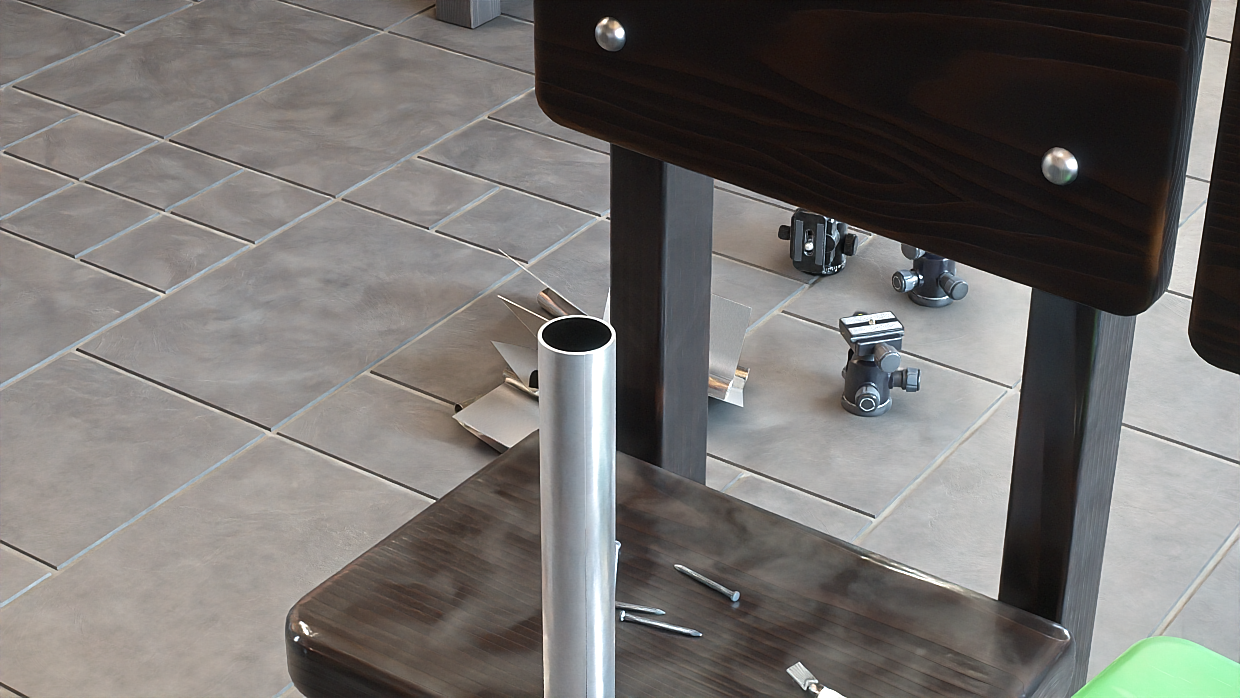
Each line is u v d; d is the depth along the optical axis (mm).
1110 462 1394
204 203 2823
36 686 2010
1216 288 1218
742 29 1329
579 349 1184
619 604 1369
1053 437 1353
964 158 1274
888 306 2607
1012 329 2563
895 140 1297
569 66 1422
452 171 2904
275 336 2541
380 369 2481
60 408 2409
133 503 2257
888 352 2331
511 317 2581
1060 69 1214
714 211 2811
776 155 1353
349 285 2643
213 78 3153
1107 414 1361
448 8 3313
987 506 2259
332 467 2313
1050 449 1358
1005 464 2324
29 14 3349
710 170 1389
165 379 2460
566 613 1226
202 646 2060
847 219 1342
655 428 1550
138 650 2055
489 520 1451
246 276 2660
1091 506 1389
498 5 3340
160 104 3077
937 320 2580
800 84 1321
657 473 1498
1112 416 1370
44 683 2013
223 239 2740
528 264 2696
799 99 1326
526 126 3022
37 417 2393
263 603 2116
